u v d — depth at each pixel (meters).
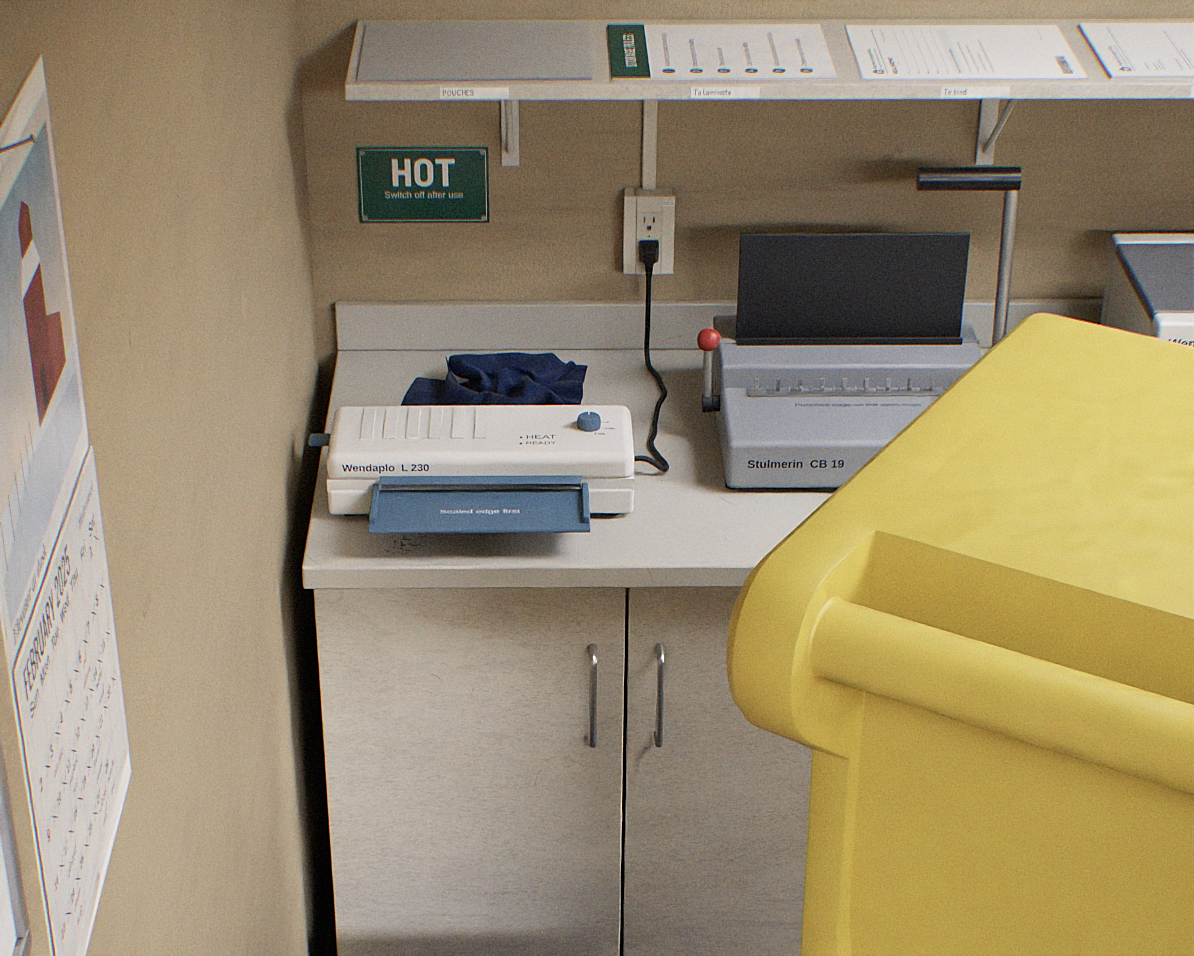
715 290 3.409
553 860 3.181
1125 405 2.314
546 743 3.079
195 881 2.216
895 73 3.001
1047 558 2.074
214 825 2.345
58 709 1.571
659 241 3.325
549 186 3.321
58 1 1.607
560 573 2.914
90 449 1.691
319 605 2.963
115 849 1.804
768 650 2.056
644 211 3.301
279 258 2.955
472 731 3.068
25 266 1.490
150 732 1.967
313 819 3.351
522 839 3.161
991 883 2.245
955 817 2.229
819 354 3.173
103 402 1.764
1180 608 2.004
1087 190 3.335
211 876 2.322
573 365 3.368
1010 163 3.312
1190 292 3.098
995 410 2.308
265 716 2.780
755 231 3.361
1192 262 3.181
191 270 2.211
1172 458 2.224
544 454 2.962
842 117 3.274
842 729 2.197
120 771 1.799
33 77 1.519
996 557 2.076
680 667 3.019
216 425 2.375
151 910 1.967
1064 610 2.055
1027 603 2.071
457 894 3.209
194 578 2.220
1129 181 3.329
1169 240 3.246
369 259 3.376
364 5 3.182
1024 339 2.438
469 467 2.963
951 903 2.283
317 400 3.444
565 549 2.944
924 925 2.315
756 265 3.151
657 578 2.920
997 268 3.396
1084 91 2.982
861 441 3.028
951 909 2.287
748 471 3.044
